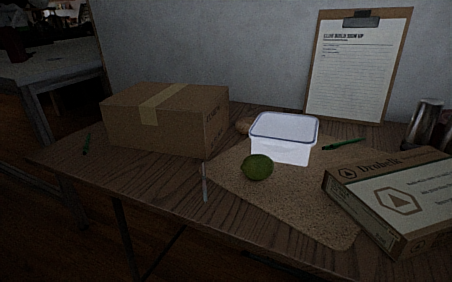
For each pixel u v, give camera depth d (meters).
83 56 1.384
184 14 0.928
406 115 0.751
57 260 1.254
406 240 0.330
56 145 0.717
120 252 1.279
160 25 0.996
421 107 0.547
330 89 0.763
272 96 0.916
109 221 1.470
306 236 0.403
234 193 0.498
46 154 0.674
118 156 0.649
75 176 0.581
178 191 0.515
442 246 0.376
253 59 0.886
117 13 1.065
